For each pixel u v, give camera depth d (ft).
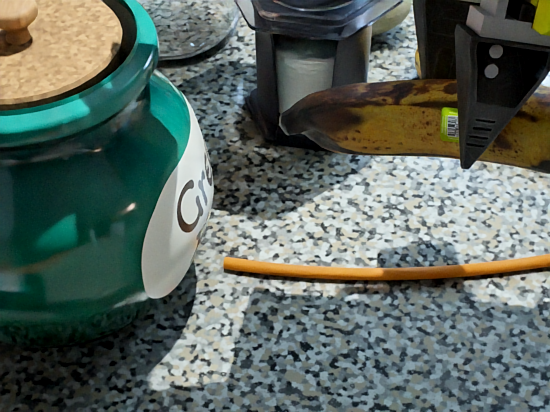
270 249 2.064
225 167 2.245
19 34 1.642
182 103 1.829
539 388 1.809
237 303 1.962
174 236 1.737
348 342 1.890
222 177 2.221
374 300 1.962
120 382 1.834
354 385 1.820
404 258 2.040
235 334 1.908
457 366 1.846
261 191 2.187
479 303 1.952
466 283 1.989
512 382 1.819
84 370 1.854
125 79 1.596
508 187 2.183
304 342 1.892
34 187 1.607
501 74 1.369
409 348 1.877
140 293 1.743
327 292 1.979
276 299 1.968
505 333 1.899
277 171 2.232
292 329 1.914
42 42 1.654
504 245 2.060
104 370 1.853
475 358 1.858
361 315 1.936
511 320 1.921
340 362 1.857
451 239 2.075
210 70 2.502
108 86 1.580
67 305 1.677
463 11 1.616
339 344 1.887
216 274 2.017
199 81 2.470
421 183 2.197
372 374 1.837
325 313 1.941
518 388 1.809
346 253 2.052
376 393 1.807
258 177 2.219
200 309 1.953
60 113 1.537
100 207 1.631
